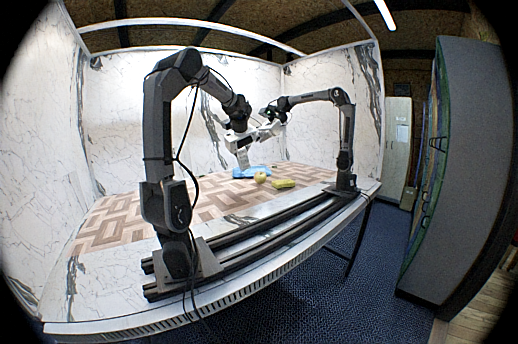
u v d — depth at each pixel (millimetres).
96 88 535
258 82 1206
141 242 379
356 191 590
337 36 1412
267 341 674
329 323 748
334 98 543
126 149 765
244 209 602
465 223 410
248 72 1130
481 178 318
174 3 734
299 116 1303
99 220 453
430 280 570
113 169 733
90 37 594
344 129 569
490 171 258
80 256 247
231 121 557
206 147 1092
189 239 277
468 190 399
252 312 901
